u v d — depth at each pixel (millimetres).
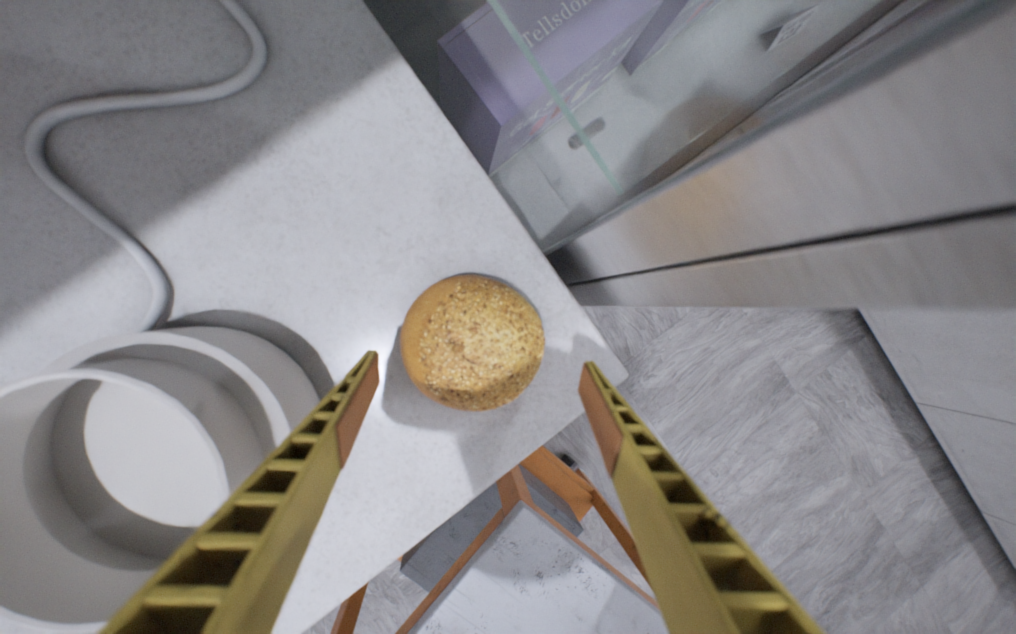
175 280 194
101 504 170
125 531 172
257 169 196
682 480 108
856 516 1194
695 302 137
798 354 1136
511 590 386
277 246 199
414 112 203
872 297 79
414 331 184
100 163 187
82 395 167
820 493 1174
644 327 1073
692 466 1116
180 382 138
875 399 1178
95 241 189
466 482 218
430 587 713
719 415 1117
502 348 180
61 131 184
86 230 188
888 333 1048
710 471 1124
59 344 189
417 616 401
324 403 128
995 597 1279
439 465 216
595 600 398
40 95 182
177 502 174
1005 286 59
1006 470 1015
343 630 564
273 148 196
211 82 191
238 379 156
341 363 206
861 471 1187
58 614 131
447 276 210
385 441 212
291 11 193
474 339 178
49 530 158
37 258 186
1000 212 55
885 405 1183
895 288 74
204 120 191
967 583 1262
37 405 142
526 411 220
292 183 198
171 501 174
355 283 205
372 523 213
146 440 171
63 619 129
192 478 174
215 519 85
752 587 86
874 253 73
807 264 87
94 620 130
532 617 391
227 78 191
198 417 130
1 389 121
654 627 408
